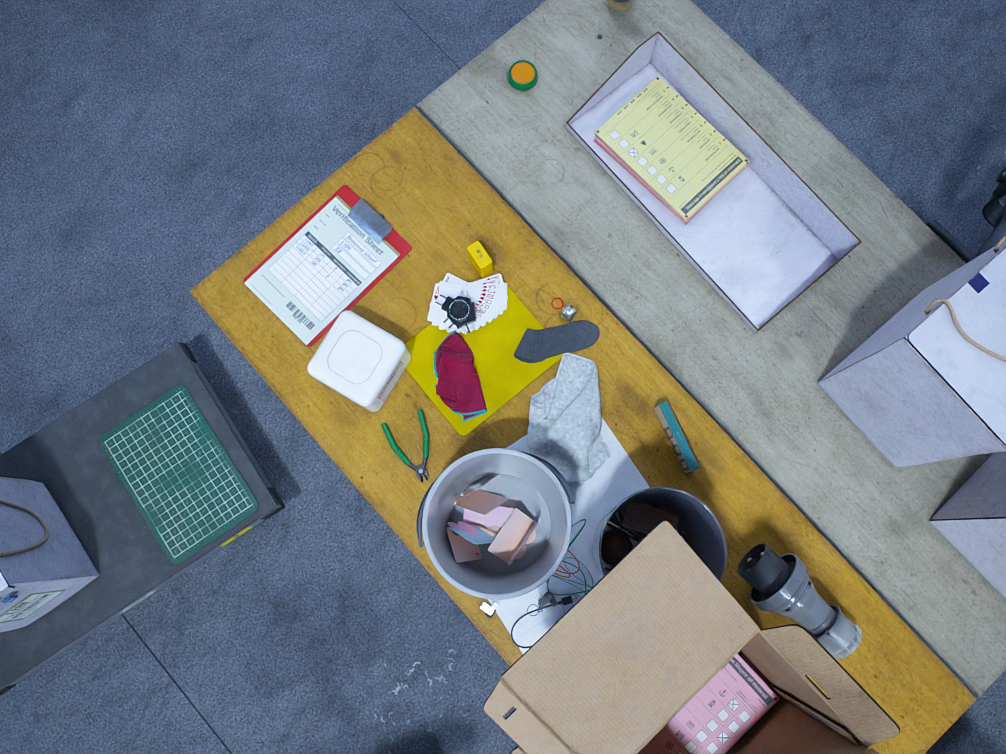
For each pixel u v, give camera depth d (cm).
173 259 260.4
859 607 166.4
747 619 124.3
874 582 167.2
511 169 183.9
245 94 270.6
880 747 161.5
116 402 231.9
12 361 254.8
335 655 238.4
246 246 181.1
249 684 237.1
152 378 233.1
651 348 176.3
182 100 270.4
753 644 141.8
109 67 272.8
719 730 158.1
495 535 168.9
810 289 178.5
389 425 173.7
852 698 119.2
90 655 238.8
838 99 268.9
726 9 275.1
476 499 165.5
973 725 233.7
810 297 178.1
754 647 144.1
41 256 261.0
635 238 180.8
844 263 179.5
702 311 177.7
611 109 185.9
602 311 177.9
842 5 275.1
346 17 275.4
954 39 272.7
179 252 260.8
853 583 167.2
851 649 158.3
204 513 225.9
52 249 261.4
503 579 161.0
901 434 158.0
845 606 166.4
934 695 163.2
